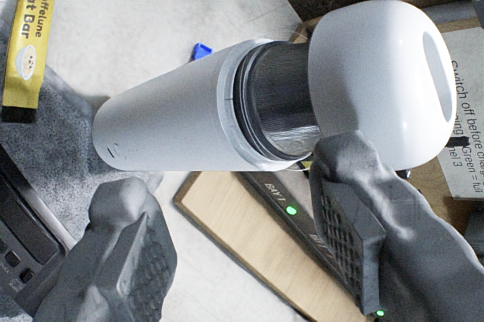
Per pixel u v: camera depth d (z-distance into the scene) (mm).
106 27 319
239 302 414
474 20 319
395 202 82
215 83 163
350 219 78
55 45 290
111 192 97
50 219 226
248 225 399
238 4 416
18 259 210
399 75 104
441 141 119
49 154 285
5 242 208
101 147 283
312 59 122
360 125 114
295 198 372
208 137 174
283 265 432
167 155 214
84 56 307
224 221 380
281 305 456
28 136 274
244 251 396
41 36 259
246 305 421
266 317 440
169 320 358
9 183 210
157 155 223
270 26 448
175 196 366
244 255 396
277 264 426
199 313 381
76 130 300
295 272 445
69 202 296
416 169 558
